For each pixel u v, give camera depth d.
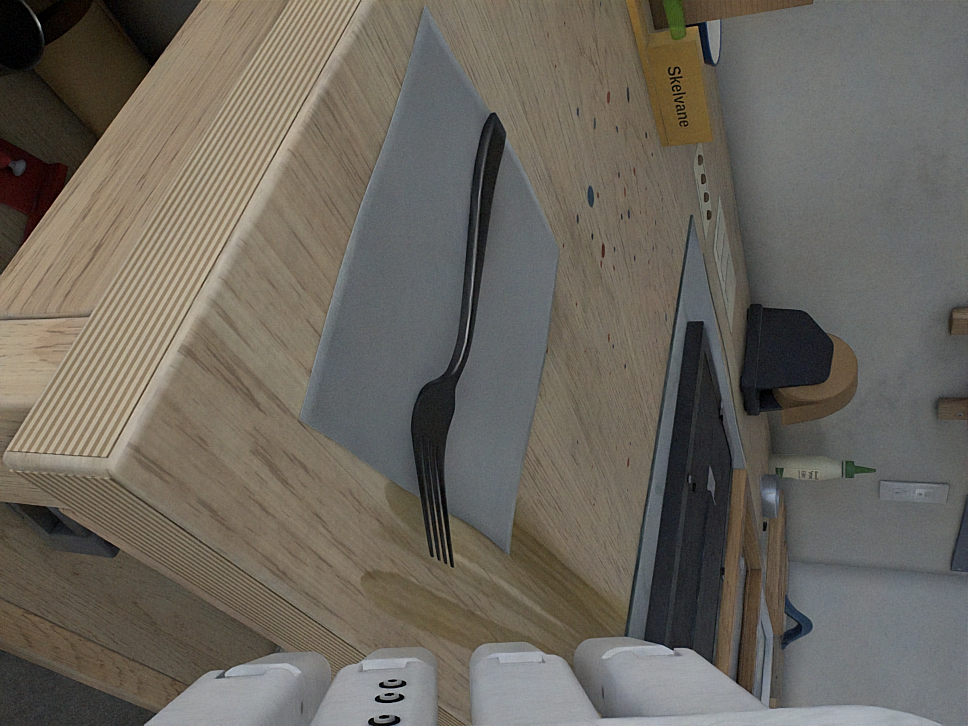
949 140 0.893
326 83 0.235
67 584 0.945
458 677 0.315
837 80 0.867
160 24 1.027
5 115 0.871
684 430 0.656
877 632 1.752
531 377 0.380
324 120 0.233
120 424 0.174
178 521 0.187
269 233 0.212
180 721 0.094
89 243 0.307
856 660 1.735
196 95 0.349
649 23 0.594
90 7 0.853
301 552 0.225
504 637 0.355
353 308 0.246
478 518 0.328
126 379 0.183
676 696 0.097
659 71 0.572
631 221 0.549
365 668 0.128
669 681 0.103
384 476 0.264
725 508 0.837
